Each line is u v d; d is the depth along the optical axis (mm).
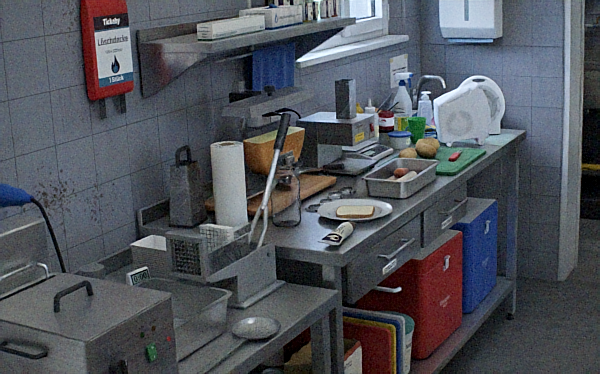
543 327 4059
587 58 6398
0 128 2289
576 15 4376
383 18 4412
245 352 2095
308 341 3056
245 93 2953
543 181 4525
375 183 2975
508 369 3670
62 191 2508
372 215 2748
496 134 3874
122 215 2743
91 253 2634
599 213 5711
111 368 1662
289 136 2985
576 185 4664
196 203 2760
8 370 1742
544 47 4361
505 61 4476
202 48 2601
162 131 2881
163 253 2537
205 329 2130
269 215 2787
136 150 2776
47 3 2393
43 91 2411
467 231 3667
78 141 2548
